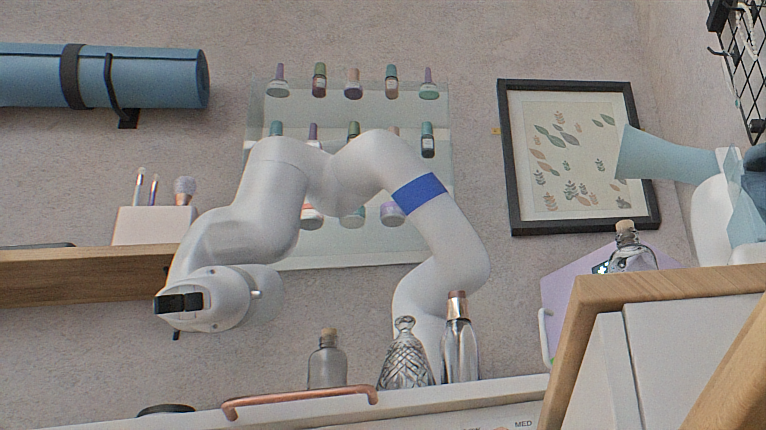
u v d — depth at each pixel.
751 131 1.318
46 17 1.580
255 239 1.023
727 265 0.566
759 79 1.338
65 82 1.398
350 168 1.136
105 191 1.416
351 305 1.428
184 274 0.976
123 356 1.273
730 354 0.239
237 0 1.740
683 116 1.729
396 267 1.494
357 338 1.397
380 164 1.125
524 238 1.609
